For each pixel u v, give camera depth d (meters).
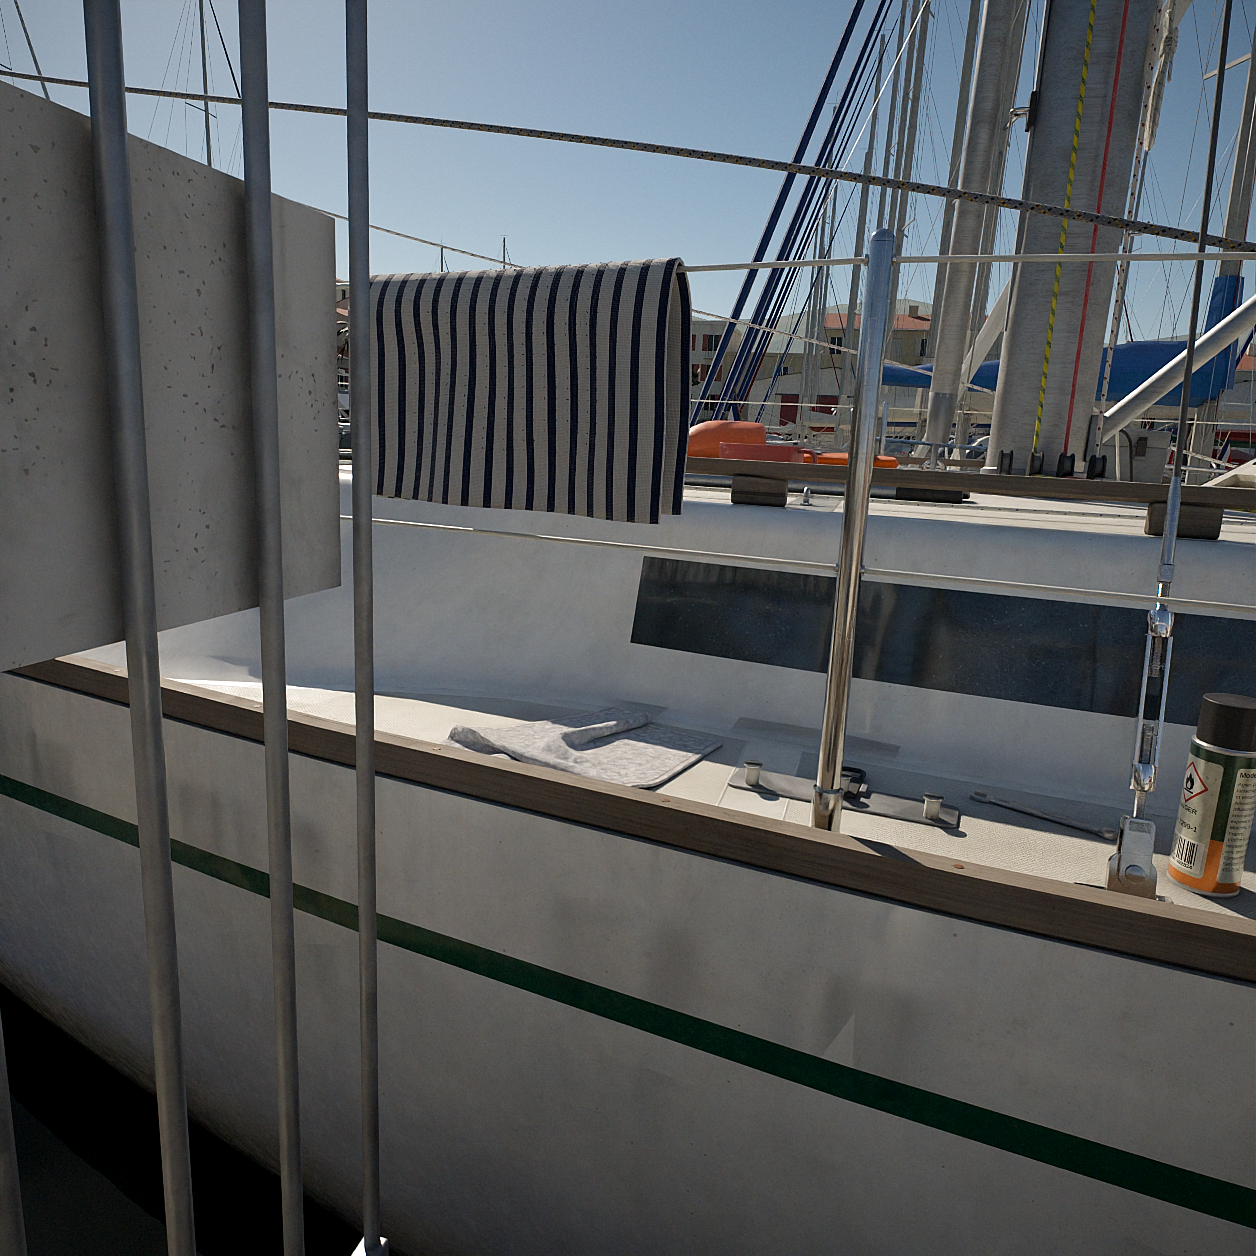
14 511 0.424
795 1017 0.955
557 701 1.503
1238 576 1.175
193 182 0.509
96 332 0.458
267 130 0.534
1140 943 0.807
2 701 1.527
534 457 1.052
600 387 0.994
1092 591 0.850
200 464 0.537
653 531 1.499
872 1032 0.922
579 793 1.027
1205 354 2.235
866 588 4.257
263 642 0.594
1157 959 0.806
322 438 0.650
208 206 0.522
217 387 0.544
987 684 4.224
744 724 1.403
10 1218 0.438
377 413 1.135
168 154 0.490
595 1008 1.068
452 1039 1.192
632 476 0.992
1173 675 4.096
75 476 0.454
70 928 1.623
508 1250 1.310
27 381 0.424
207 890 1.362
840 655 0.934
